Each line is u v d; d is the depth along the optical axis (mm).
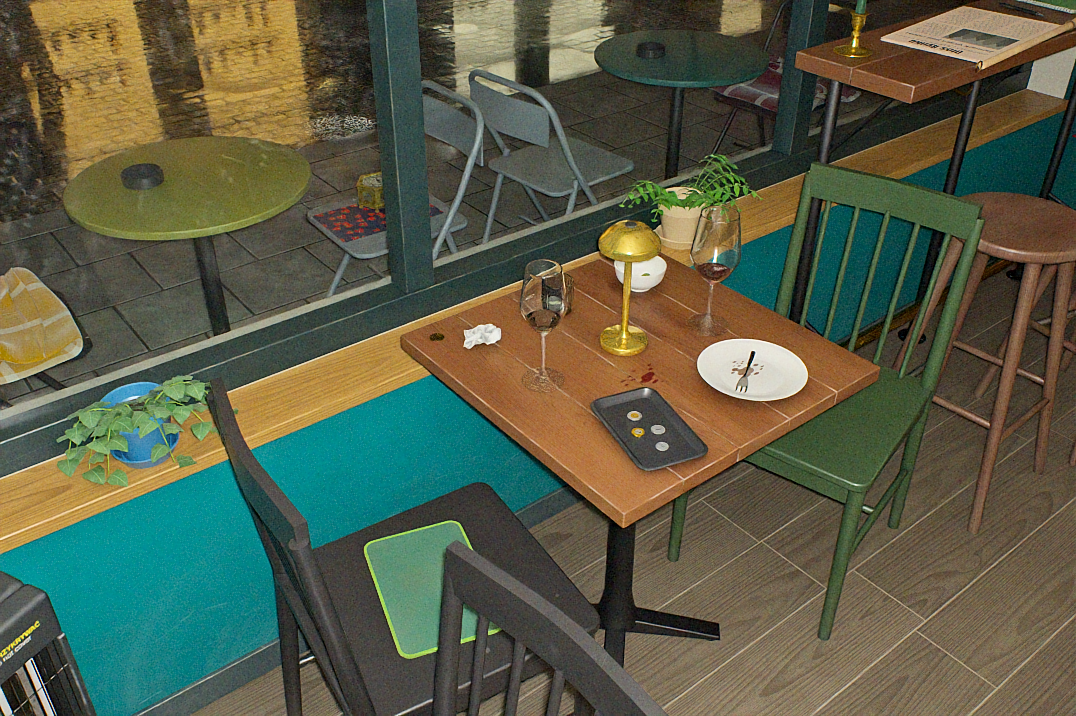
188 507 1796
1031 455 2723
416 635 1610
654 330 1855
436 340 1822
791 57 2592
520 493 2401
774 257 2641
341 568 1739
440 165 4403
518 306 1927
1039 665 2130
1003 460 2704
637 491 1477
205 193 2420
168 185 2459
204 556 1870
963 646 2172
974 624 2224
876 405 2148
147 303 3391
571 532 2464
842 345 2690
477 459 2243
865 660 2139
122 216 2311
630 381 1716
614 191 4180
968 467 2679
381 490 2092
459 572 1196
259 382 1924
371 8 1780
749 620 2230
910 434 2290
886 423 2094
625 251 1655
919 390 2195
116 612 1799
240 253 3697
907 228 3034
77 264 3626
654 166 4404
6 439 1664
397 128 1875
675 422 1608
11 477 1687
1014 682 2093
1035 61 3349
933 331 3257
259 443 1803
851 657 2145
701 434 1593
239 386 1907
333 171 4347
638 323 1876
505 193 4159
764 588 2311
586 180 3149
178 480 1756
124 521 1723
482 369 1745
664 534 2459
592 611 1659
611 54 3383
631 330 1821
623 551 2041
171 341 3191
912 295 3260
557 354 1786
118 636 1826
